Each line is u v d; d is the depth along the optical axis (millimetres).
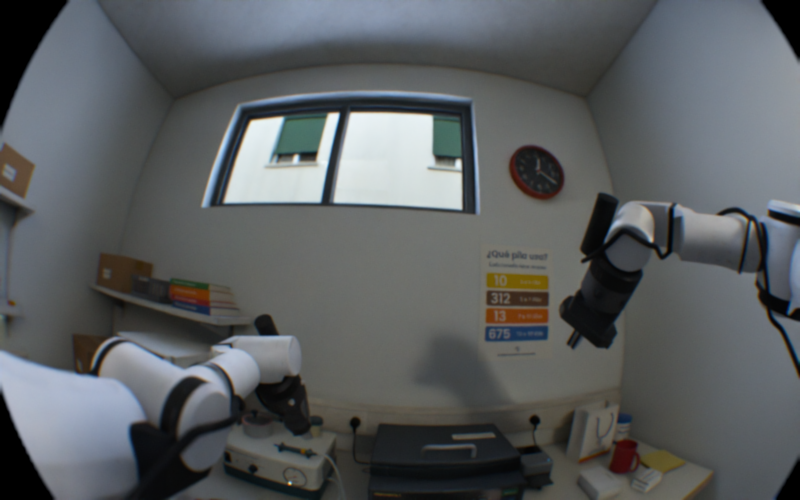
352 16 824
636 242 252
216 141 1014
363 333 885
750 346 281
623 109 870
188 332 843
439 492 432
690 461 351
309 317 887
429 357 878
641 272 304
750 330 295
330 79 1094
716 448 270
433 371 869
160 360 143
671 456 428
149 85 811
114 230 827
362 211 966
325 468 554
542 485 511
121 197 852
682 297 616
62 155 343
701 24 237
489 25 843
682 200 618
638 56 658
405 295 915
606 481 430
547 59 966
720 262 181
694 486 230
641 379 750
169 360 470
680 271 636
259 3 651
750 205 311
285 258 922
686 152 562
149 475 57
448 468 491
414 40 973
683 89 485
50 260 358
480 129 1059
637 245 252
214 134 1022
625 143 906
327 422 770
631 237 247
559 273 951
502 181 1013
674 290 659
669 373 610
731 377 327
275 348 362
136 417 85
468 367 875
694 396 459
